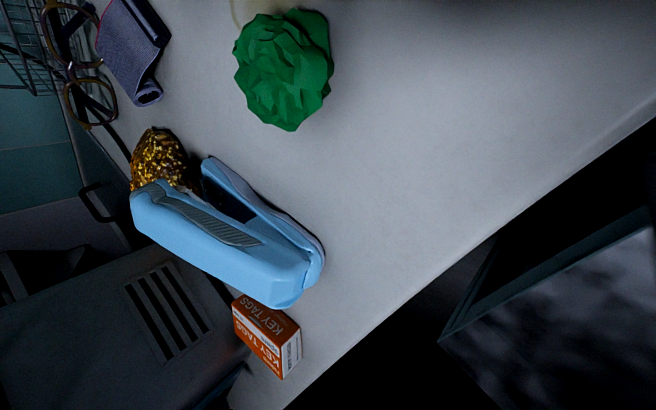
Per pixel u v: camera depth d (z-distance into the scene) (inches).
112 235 33.06
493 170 4.64
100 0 11.94
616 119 3.70
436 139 5.04
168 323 11.65
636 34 3.43
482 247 40.27
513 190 4.57
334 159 6.68
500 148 4.49
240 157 9.28
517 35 4.00
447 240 5.51
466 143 4.76
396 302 6.89
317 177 7.25
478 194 4.90
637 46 3.45
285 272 6.87
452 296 45.76
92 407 9.65
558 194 29.14
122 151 16.05
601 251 9.89
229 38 7.75
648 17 3.36
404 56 4.96
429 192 5.43
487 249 39.94
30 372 9.78
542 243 35.75
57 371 9.95
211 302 12.67
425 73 4.83
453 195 5.16
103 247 33.43
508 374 13.35
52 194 25.10
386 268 6.72
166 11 9.25
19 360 9.89
